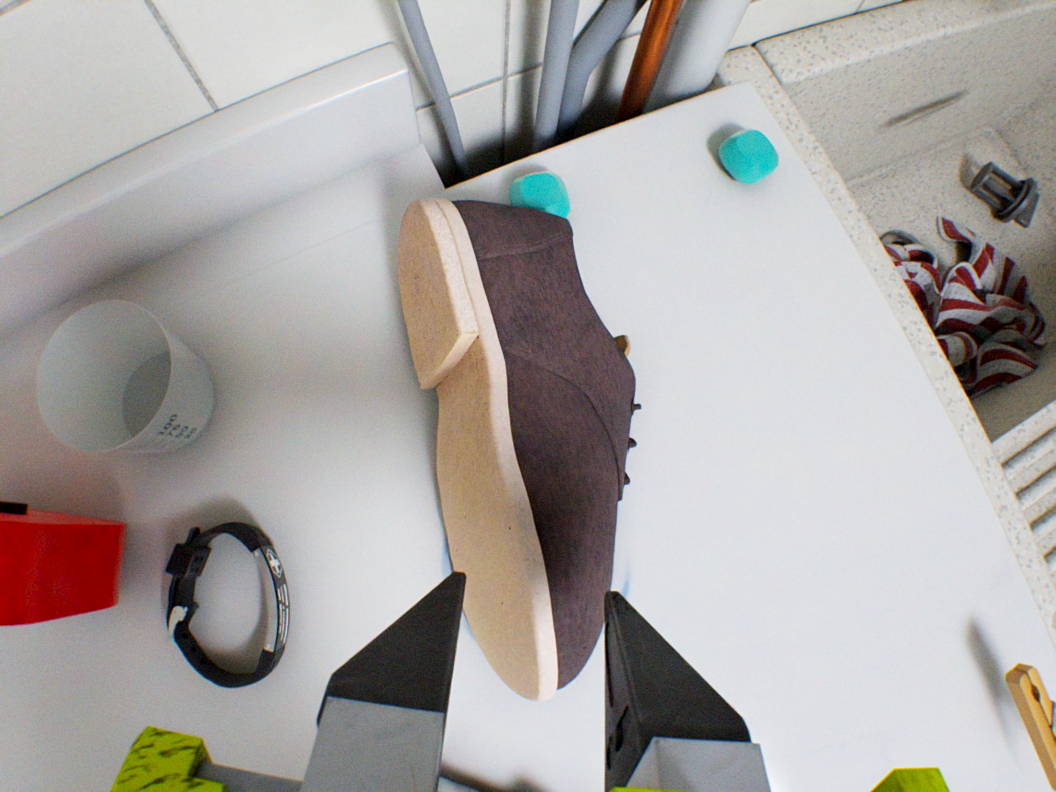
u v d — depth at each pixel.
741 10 0.293
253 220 0.315
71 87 0.210
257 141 0.266
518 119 0.385
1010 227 0.719
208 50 0.230
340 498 0.289
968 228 0.713
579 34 0.329
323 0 0.235
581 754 0.271
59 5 0.177
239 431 0.292
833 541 0.297
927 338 0.365
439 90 0.282
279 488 0.288
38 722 0.257
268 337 0.302
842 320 0.320
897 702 0.282
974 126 0.722
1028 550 0.341
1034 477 0.431
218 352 0.299
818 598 0.291
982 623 0.292
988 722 0.281
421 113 0.337
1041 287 0.704
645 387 0.307
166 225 0.288
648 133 0.336
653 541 0.292
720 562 0.292
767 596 0.290
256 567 0.280
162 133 0.259
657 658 0.149
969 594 0.294
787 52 0.403
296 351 0.301
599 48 0.321
